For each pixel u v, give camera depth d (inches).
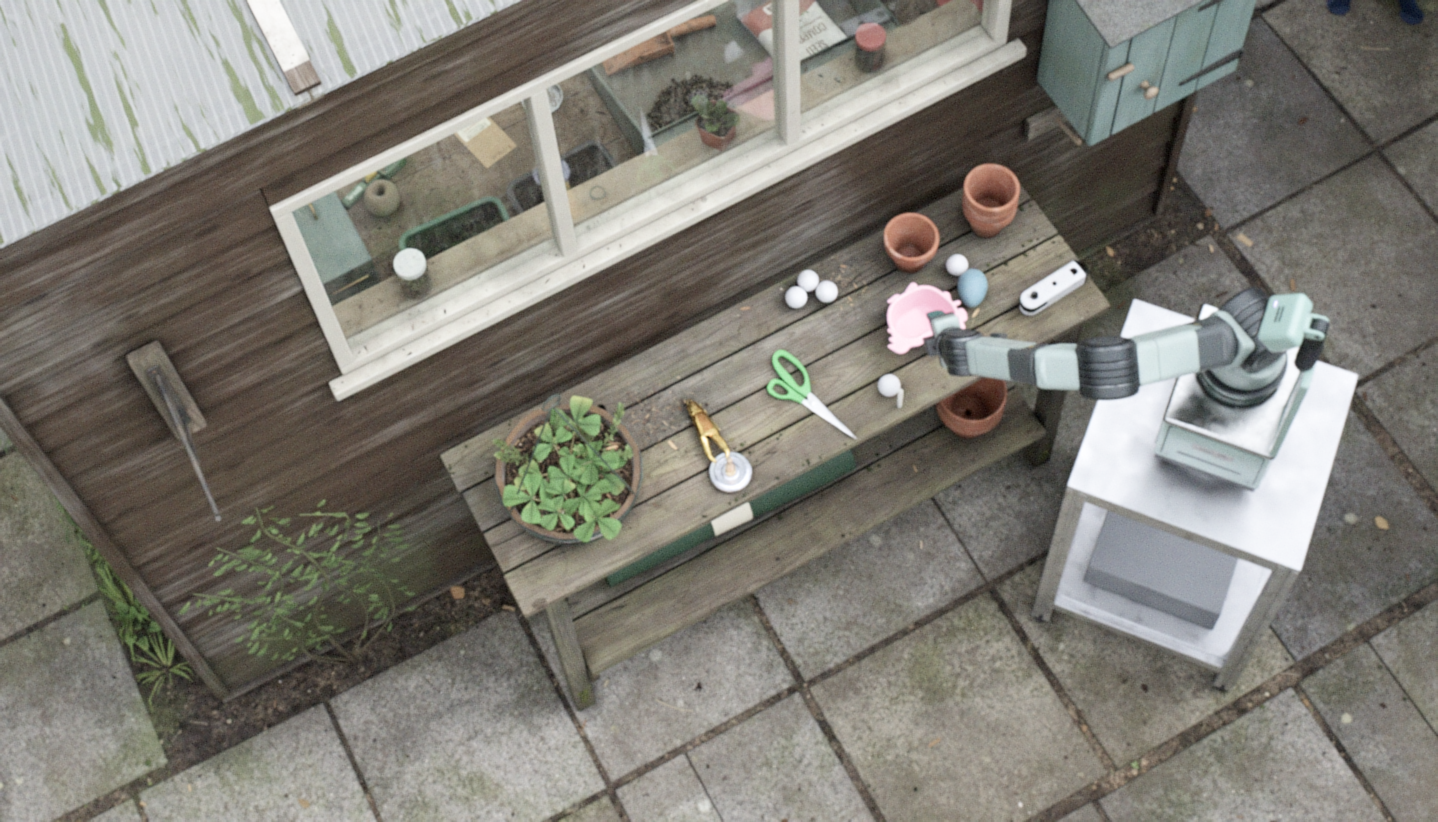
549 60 133.94
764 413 162.43
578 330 163.90
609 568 157.05
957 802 172.98
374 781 180.64
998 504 187.17
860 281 167.70
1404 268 194.41
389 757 181.67
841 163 163.14
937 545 185.80
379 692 185.11
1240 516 152.37
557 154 142.09
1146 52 154.71
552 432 156.86
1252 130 204.89
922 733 176.63
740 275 169.67
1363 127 203.45
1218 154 203.93
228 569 167.44
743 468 159.61
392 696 184.75
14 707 188.60
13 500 200.37
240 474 156.49
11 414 134.94
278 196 131.50
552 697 182.79
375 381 152.05
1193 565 171.62
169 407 136.93
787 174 156.96
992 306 164.88
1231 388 147.03
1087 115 160.39
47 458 141.59
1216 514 152.72
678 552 175.82
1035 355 139.83
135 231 127.19
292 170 129.63
